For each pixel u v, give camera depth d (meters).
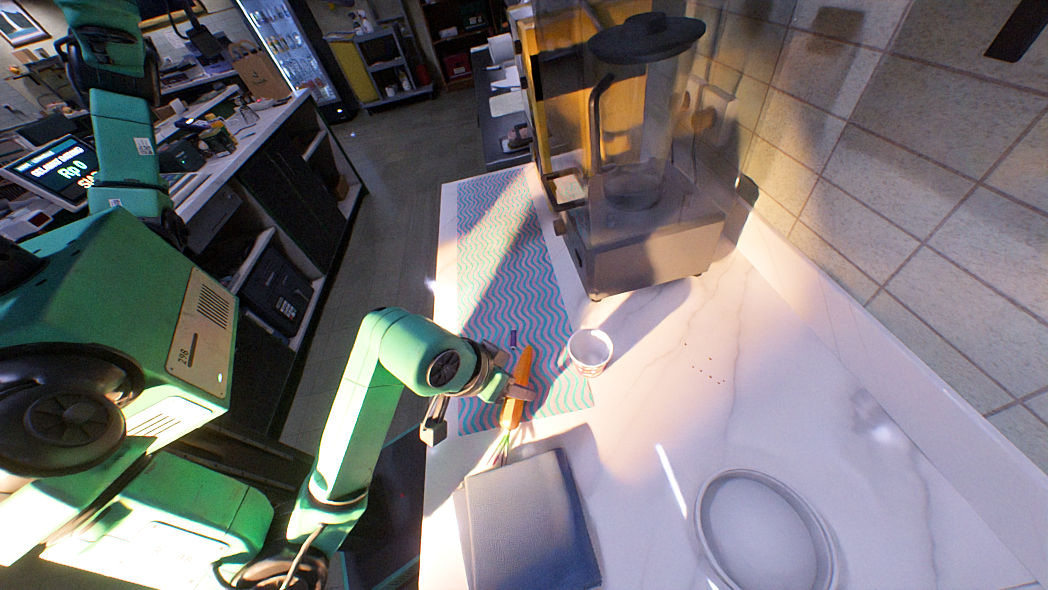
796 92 0.463
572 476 0.446
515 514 0.413
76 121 4.347
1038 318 0.282
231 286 1.525
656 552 0.379
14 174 1.102
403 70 4.838
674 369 0.520
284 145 2.042
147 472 0.302
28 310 0.296
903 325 0.394
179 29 4.161
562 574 0.364
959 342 0.342
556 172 0.590
